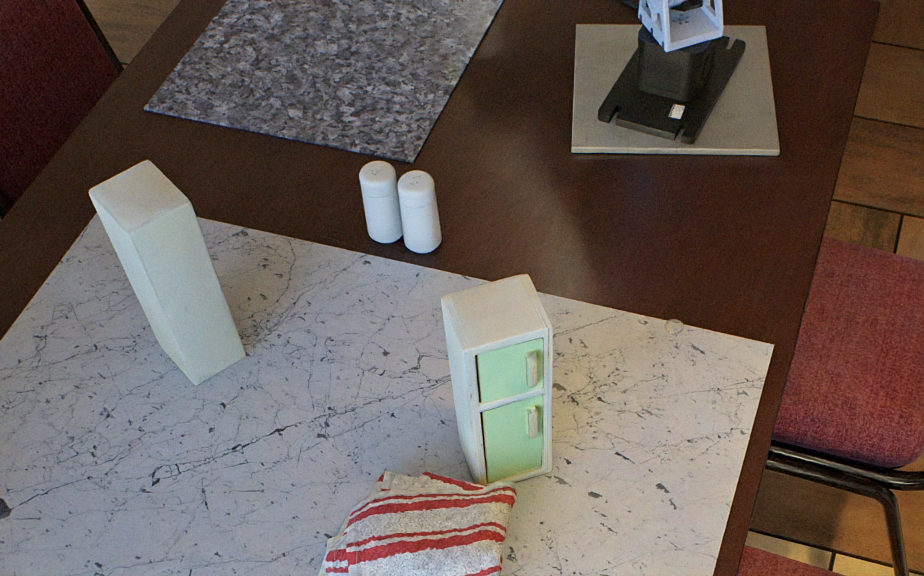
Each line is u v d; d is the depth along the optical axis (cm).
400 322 110.5
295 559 96.1
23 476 102.0
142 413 105.5
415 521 90.6
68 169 125.3
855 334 143.6
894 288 147.8
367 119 127.5
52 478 101.7
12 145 153.3
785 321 109.1
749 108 125.3
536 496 98.8
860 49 131.9
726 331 108.7
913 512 184.4
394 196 111.9
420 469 100.8
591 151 123.1
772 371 105.8
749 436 101.5
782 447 143.6
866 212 222.8
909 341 143.0
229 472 101.4
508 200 119.8
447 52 133.8
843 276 149.2
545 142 124.7
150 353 109.5
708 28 119.6
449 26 136.6
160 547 97.3
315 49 135.1
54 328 111.8
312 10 139.5
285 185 122.4
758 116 124.5
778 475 189.3
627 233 116.5
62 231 119.8
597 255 114.9
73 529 98.6
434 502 92.2
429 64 132.6
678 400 104.0
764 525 184.1
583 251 115.3
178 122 129.0
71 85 162.2
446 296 83.7
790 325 108.8
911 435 136.2
